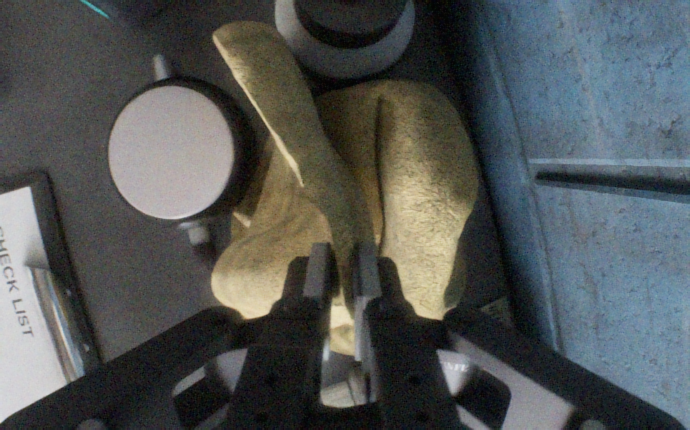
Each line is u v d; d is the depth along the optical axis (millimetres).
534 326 267
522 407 74
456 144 184
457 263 246
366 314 95
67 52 243
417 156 181
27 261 252
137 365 73
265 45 150
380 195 221
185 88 215
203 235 255
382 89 185
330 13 160
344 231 131
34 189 248
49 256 254
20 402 262
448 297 216
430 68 263
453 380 91
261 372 68
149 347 79
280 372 68
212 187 221
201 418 84
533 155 205
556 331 237
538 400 70
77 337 257
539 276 239
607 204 153
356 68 198
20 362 259
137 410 68
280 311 95
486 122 252
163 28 247
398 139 186
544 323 248
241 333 91
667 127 109
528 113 196
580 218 177
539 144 195
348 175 197
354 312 120
